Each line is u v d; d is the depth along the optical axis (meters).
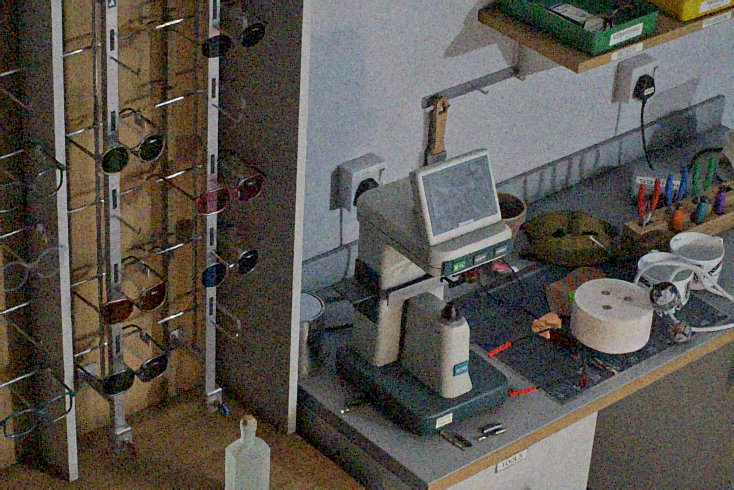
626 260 3.865
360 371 3.420
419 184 3.159
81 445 3.402
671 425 4.233
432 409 3.330
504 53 3.795
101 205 3.219
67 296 3.120
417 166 3.772
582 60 3.529
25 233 3.135
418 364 3.401
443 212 3.187
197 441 3.431
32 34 2.912
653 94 4.071
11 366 3.243
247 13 3.145
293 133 3.150
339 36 3.472
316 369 3.482
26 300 3.201
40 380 3.273
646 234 3.857
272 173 3.234
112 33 2.938
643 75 4.050
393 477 3.310
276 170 3.222
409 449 3.314
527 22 3.643
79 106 3.093
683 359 3.605
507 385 3.414
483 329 3.633
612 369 3.544
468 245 3.197
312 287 3.699
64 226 3.049
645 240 3.857
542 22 3.610
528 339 3.613
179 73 3.204
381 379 3.397
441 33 3.648
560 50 3.559
